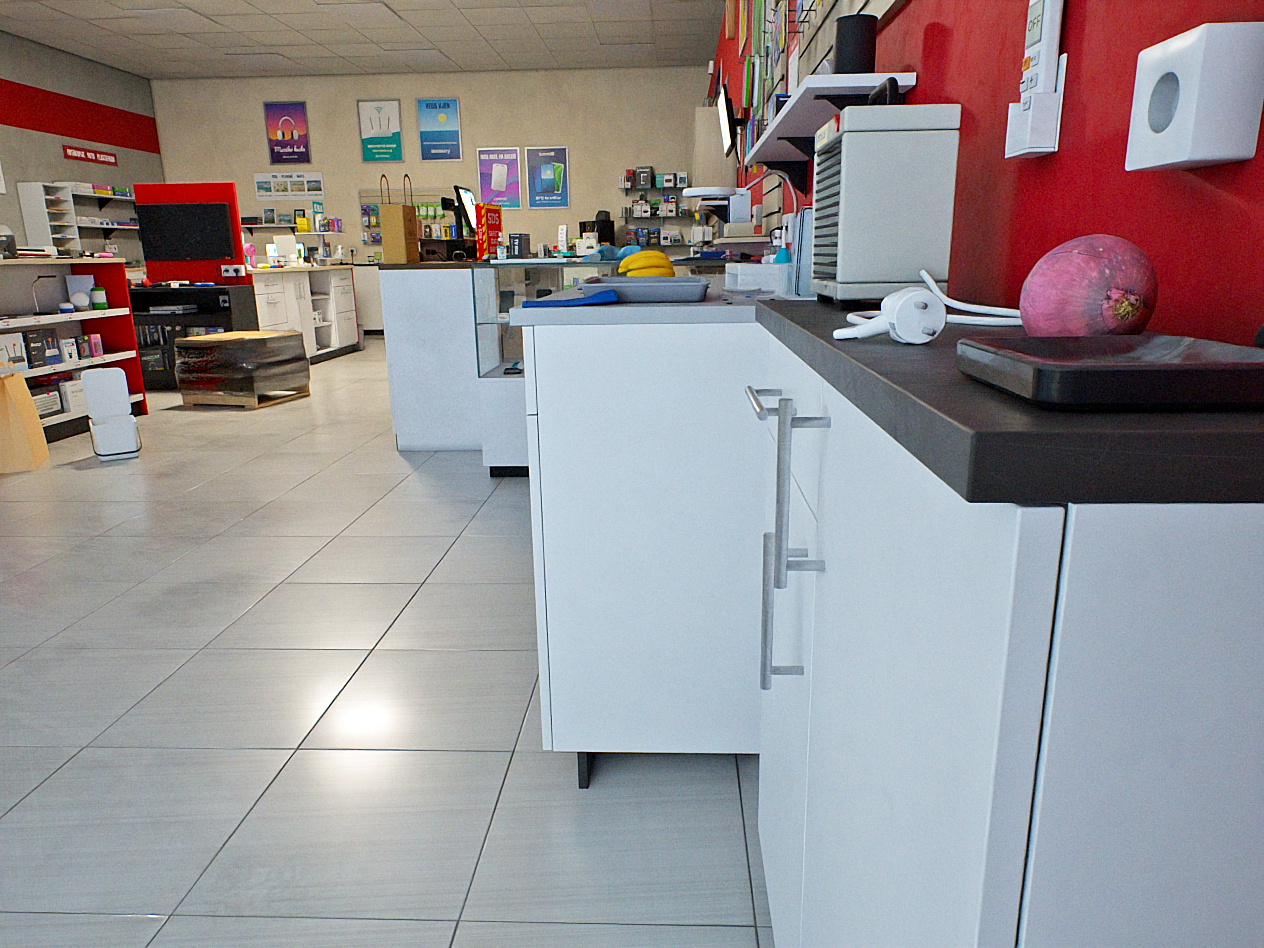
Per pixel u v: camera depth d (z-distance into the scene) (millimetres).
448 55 9686
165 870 1411
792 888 958
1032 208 893
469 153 10738
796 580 916
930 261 911
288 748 1757
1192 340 423
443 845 1461
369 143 10753
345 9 7773
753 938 1253
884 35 1520
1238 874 354
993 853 358
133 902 1342
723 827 1495
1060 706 338
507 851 1444
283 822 1527
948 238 904
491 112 10606
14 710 1922
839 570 673
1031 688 338
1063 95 820
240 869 1411
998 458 314
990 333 667
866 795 580
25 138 8635
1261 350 375
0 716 1898
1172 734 339
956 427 330
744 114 4539
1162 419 329
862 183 894
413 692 1974
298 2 7580
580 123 10594
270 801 1586
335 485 3775
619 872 1390
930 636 432
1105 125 740
